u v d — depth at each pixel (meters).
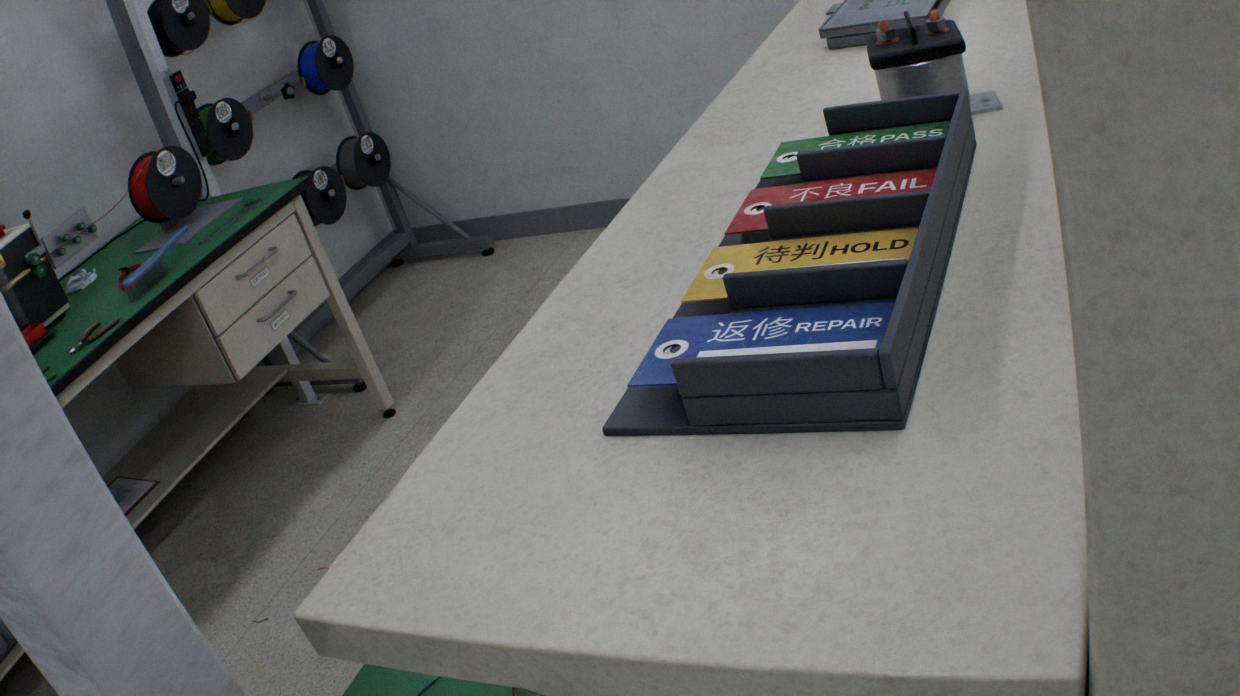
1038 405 0.329
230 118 3.103
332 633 0.342
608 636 0.297
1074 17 0.157
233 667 2.252
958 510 0.299
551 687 0.310
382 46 3.787
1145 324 0.181
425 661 0.329
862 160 0.482
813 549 0.304
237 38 3.493
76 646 0.241
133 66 2.900
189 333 2.532
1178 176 0.164
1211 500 0.194
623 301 0.481
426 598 0.335
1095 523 0.209
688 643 0.286
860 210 0.432
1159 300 0.177
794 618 0.282
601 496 0.358
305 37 3.810
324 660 2.198
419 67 3.782
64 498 0.244
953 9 0.749
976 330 0.377
